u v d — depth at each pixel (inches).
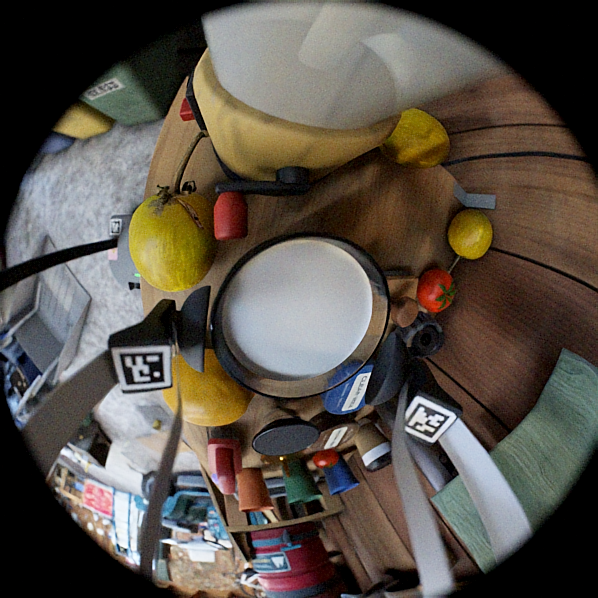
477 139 5.36
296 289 3.23
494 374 6.39
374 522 10.56
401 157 4.52
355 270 3.44
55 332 16.59
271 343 3.52
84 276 18.78
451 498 3.96
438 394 2.05
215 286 5.90
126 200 18.22
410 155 4.21
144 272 3.03
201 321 2.34
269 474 13.71
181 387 4.41
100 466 20.84
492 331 6.88
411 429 2.24
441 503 4.14
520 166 3.56
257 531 11.36
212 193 4.62
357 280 3.55
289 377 4.01
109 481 45.26
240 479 10.82
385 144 4.37
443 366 9.73
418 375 2.97
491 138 4.40
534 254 4.37
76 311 19.48
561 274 3.03
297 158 2.27
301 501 10.72
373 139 2.00
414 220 7.28
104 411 30.01
